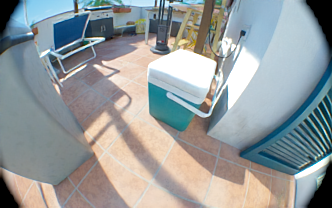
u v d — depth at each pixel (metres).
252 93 0.316
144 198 0.342
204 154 0.526
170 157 0.505
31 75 0.122
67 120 0.333
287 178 0.289
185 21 0.734
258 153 0.395
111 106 0.696
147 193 0.362
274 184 0.306
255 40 0.283
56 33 0.590
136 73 1.029
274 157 0.359
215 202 0.326
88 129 0.543
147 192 0.366
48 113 0.180
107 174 0.393
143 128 0.611
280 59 0.175
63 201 0.200
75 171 0.349
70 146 0.282
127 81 0.919
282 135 0.247
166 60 0.484
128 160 0.466
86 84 0.842
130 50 1.545
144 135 0.580
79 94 0.740
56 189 0.227
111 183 0.365
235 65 0.538
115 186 0.359
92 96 0.742
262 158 0.392
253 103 0.336
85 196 0.277
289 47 0.127
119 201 0.310
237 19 0.730
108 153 0.471
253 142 0.449
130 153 0.494
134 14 2.900
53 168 0.218
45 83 0.227
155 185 0.395
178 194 0.369
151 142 0.555
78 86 0.812
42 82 0.198
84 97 0.723
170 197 0.357
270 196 0.252
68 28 0.697
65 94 0.717
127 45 1.767
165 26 1.214
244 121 0.412
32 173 0.113
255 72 0.265
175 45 0.920
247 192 0.332
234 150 0.543
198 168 0.468
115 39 2.201
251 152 0.415
